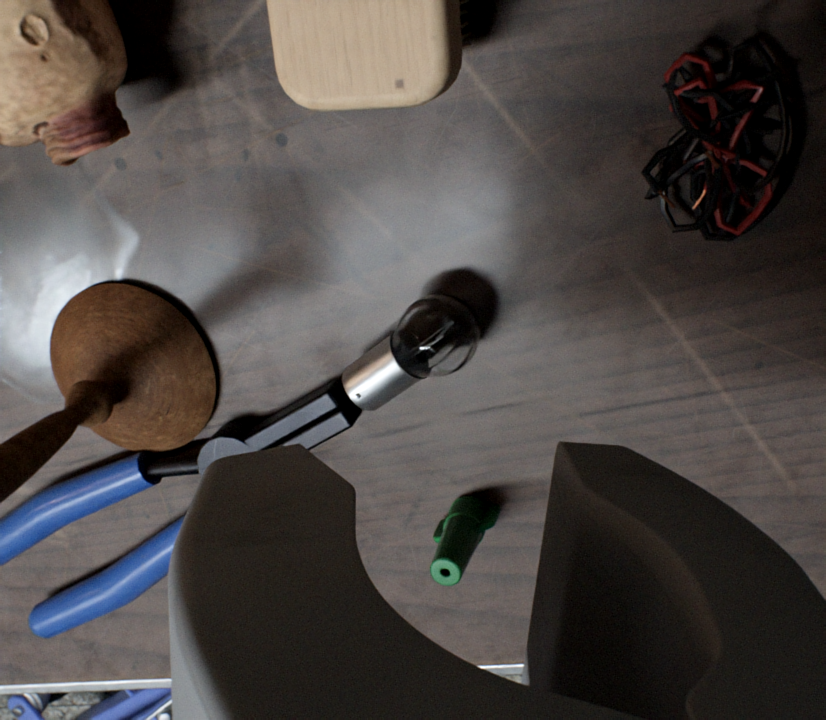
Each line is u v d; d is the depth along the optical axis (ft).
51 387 1.177
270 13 0.813
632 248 0.938
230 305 1.073
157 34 0.981
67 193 1.071
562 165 0.926
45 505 1.188
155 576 1.189
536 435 1.036
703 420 0.983
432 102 0.936
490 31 0.899
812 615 0.428
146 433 1.118
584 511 0.539
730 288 0.928
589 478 0.551
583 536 0.542
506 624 1.134
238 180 1.017
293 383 1.089
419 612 1.159
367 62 0.804
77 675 1.346
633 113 0.893
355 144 0.970
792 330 0.928
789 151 0.866
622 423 1.006
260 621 0.402
